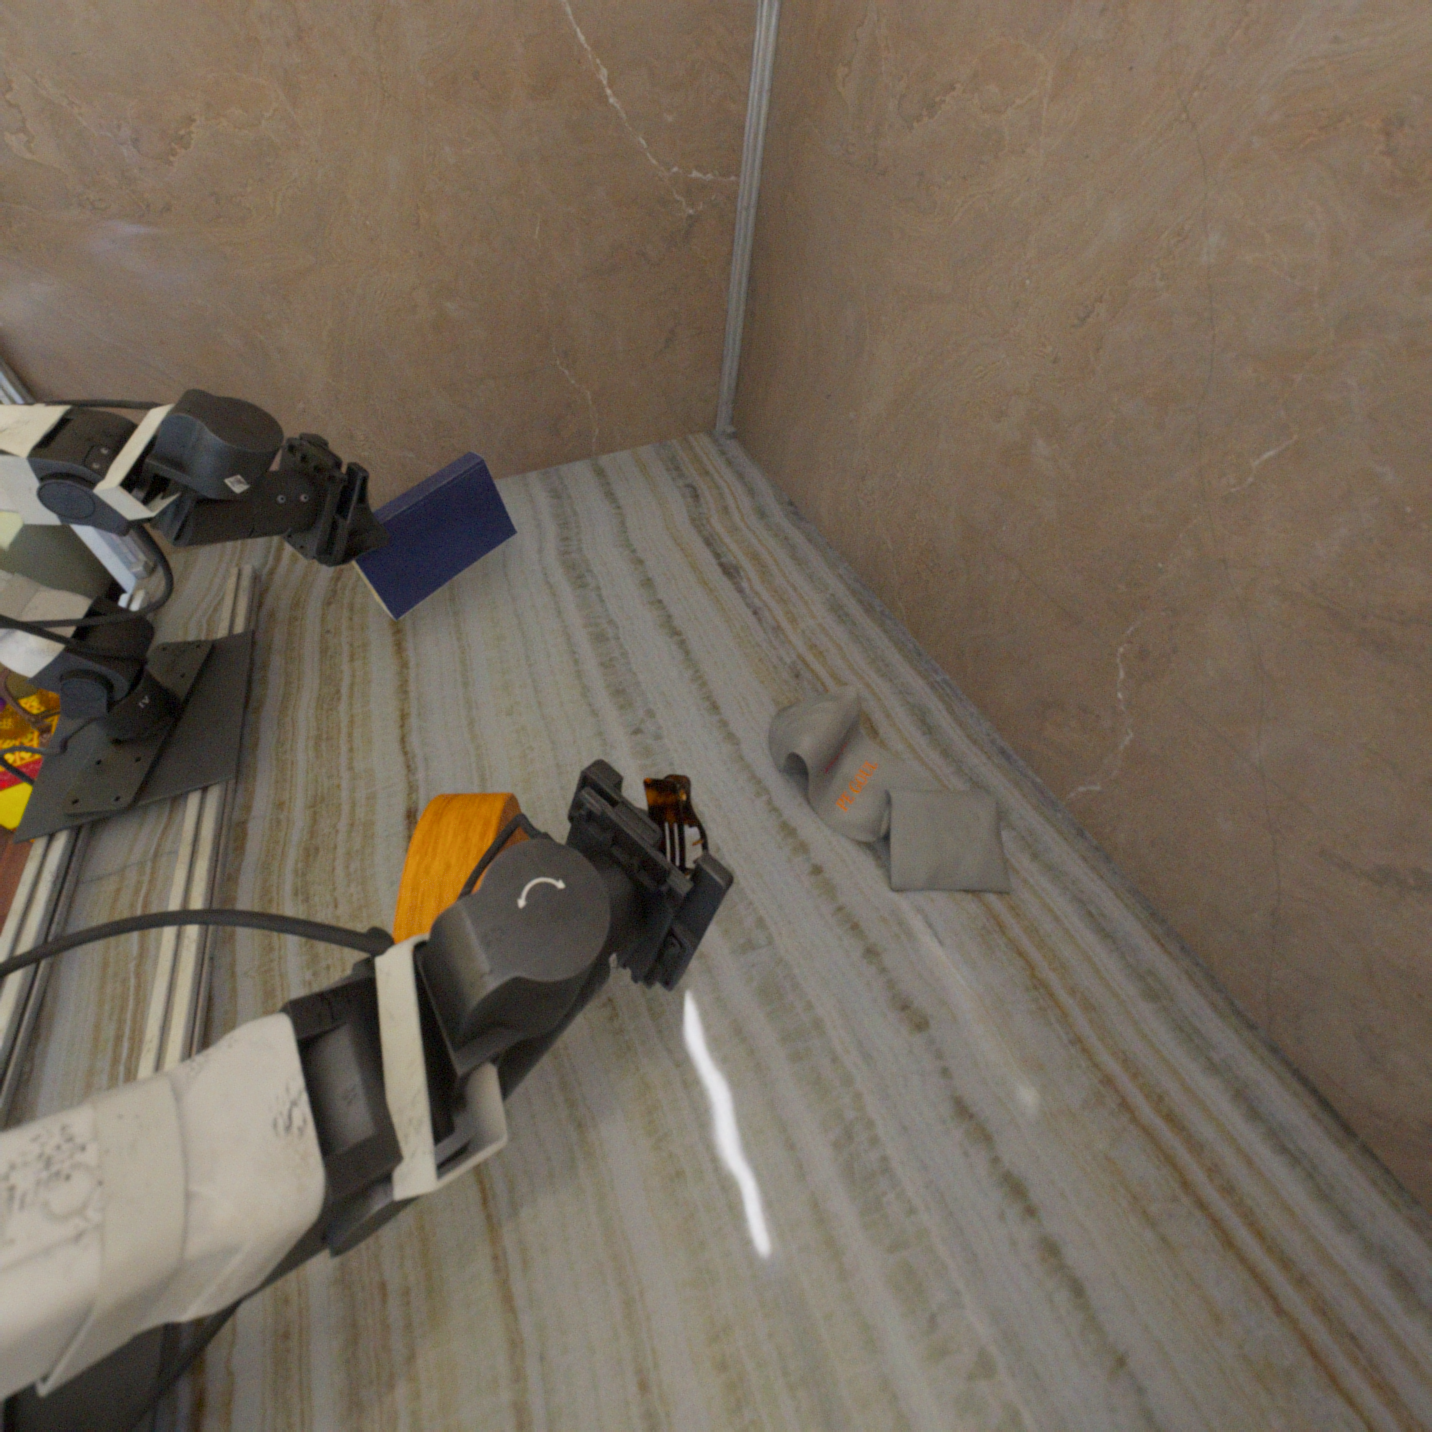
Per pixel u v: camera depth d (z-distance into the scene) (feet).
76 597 1.822
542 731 2.162
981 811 1.763
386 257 2.414
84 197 2.023
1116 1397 1.117
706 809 1.932
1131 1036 1.481
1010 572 1.863
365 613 2.615
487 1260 1.276
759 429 3.145
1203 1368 1.134
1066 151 1.422
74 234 2.077
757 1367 1.161
